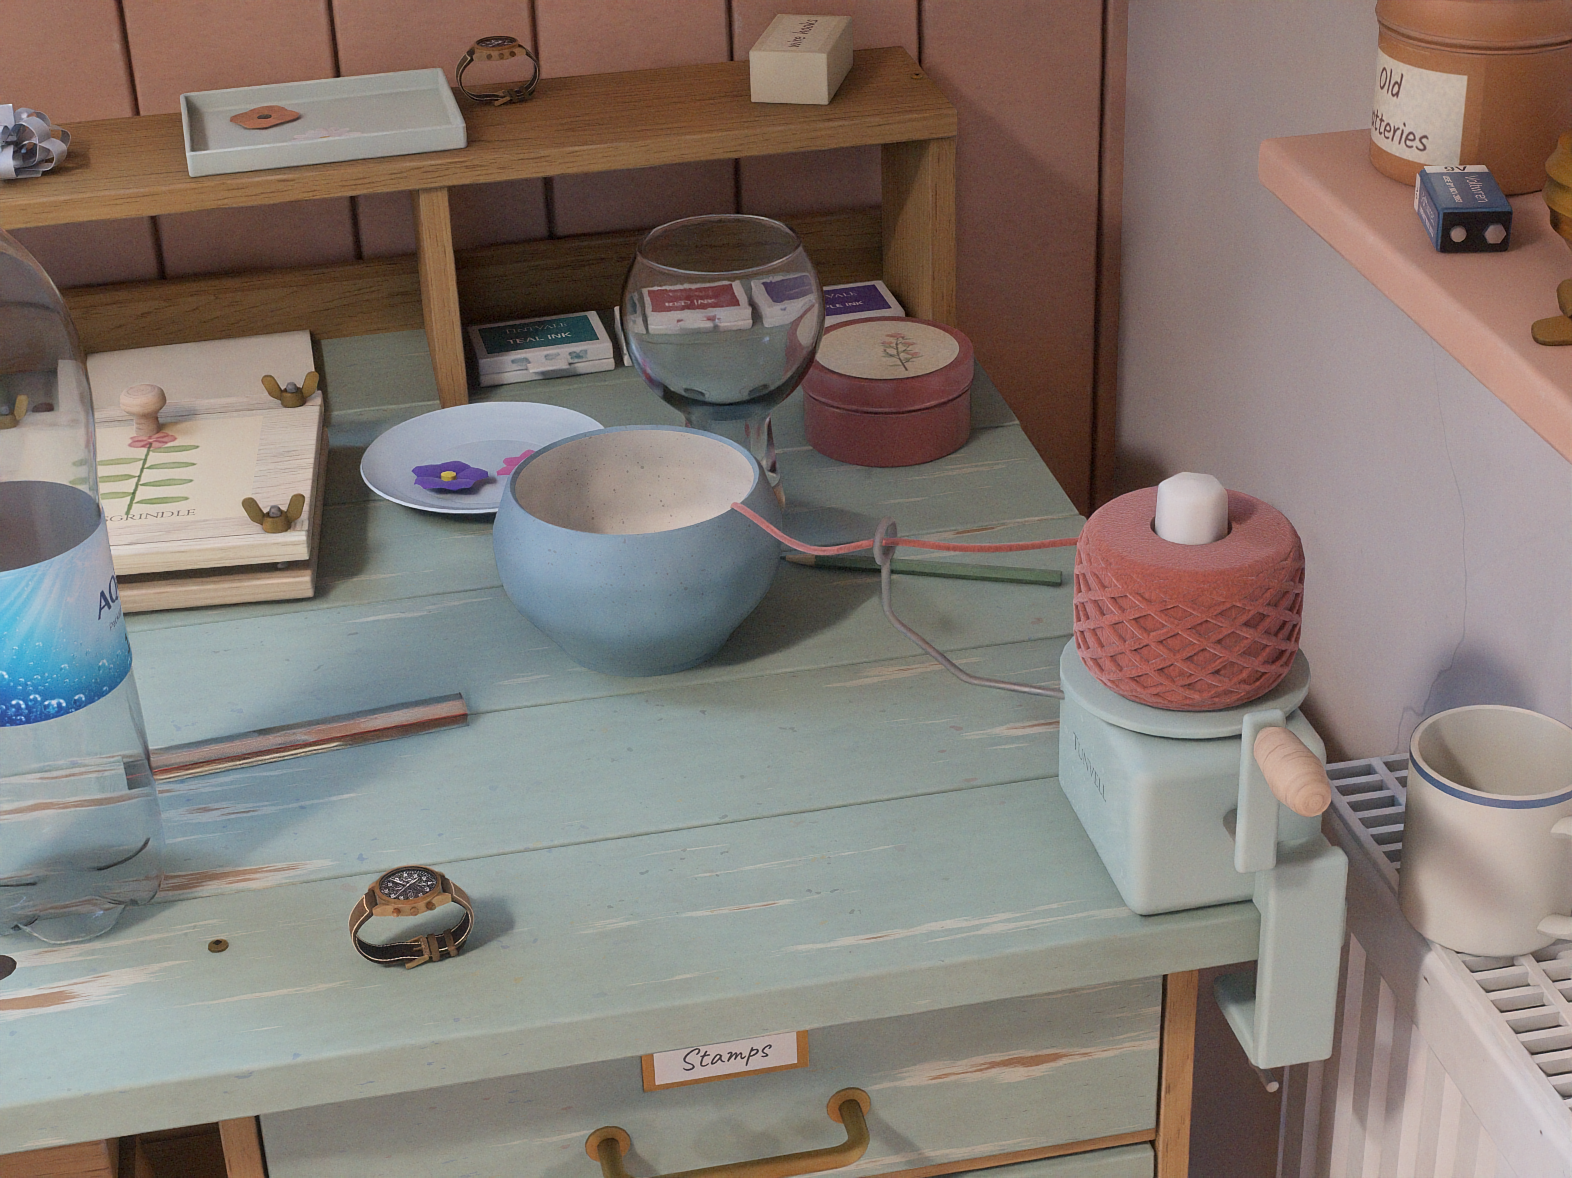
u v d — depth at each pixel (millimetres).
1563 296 900
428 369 1573
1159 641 1017
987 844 1104
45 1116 979
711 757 1172
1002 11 1637
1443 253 961
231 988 1031
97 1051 999
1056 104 1674
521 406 1486
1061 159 1692
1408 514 1314
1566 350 879
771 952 1041
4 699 997
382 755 1183
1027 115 1673
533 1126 1067
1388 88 1020
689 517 1307
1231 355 1544
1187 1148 1148
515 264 1623
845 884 1081
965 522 1370
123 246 1592
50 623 991
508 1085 1055
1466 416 1232
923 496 1399
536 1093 1060
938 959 1034
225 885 1095
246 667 1258
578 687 1231
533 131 1480
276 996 1026
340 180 1435
